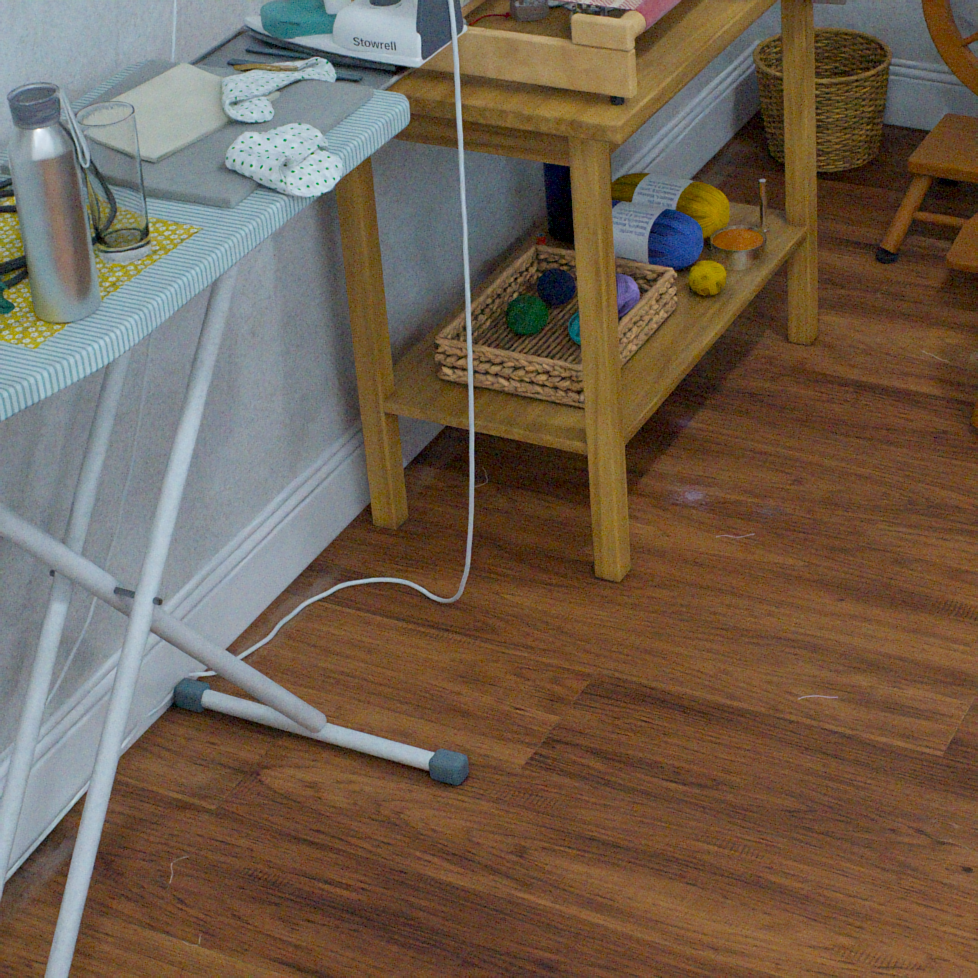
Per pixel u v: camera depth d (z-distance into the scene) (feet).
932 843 9.869
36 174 7.498
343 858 10.069
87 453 9.118
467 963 9.495
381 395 11.678
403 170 12.043
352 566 11.846
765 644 11.086
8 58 9.172
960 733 10.444
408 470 12.532
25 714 9.065
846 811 10.081
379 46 9.373
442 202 12.461
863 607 11.264
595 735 10.630
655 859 9.926
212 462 11.034
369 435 11.835
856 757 10.368
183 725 10.892
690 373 13.140
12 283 8.015
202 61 9.655
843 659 10.948
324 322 11.664
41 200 7.544
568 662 11.083
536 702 10.855
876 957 9.342
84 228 7.674
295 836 10.206
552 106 10.206
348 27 9.416
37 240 7.624
